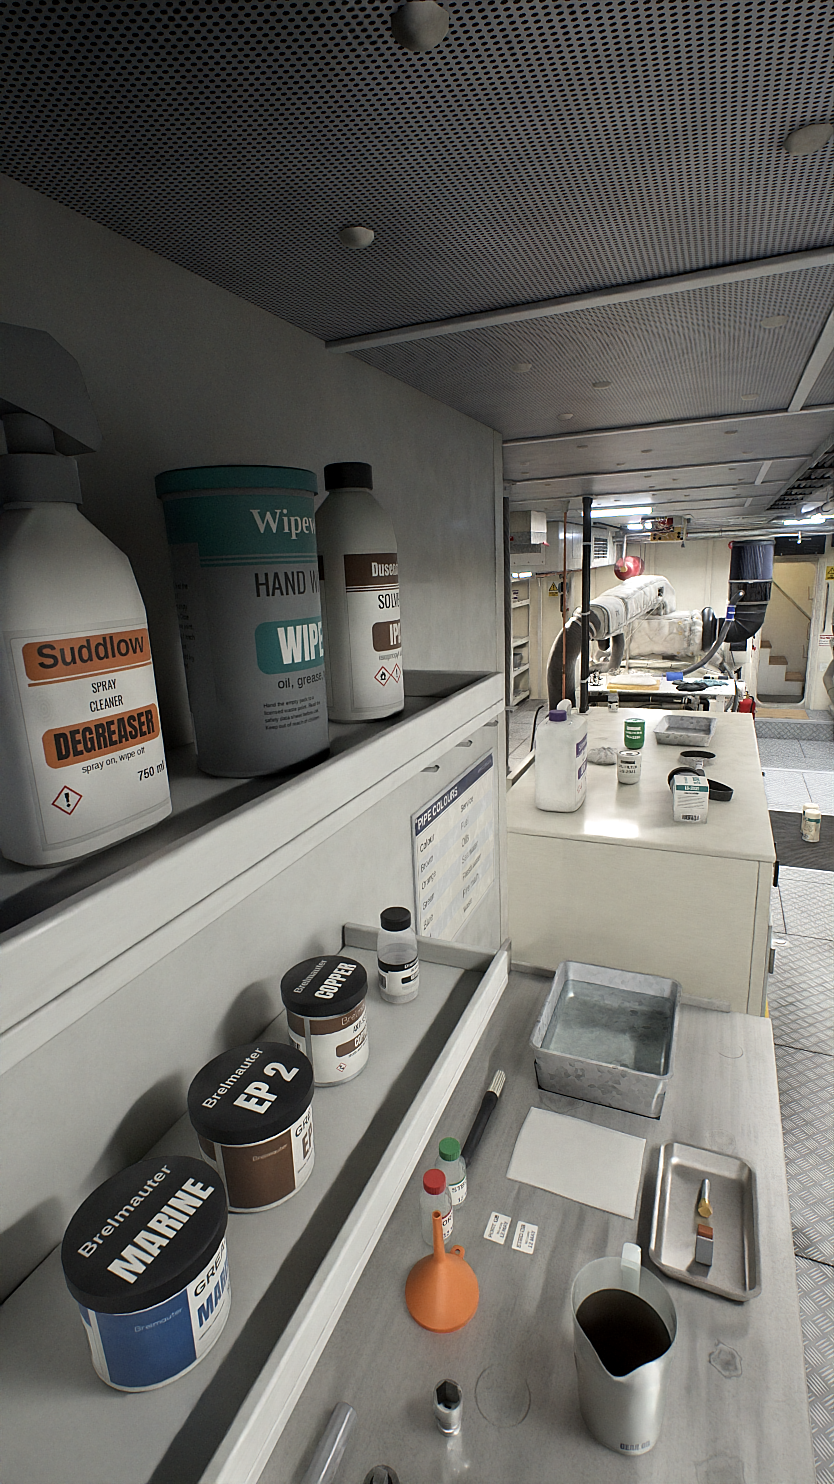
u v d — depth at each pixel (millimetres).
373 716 668
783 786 5543
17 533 338
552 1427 798
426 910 1185
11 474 341
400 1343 891
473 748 1383
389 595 656
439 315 732
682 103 403
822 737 7587
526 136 428
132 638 389
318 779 411
